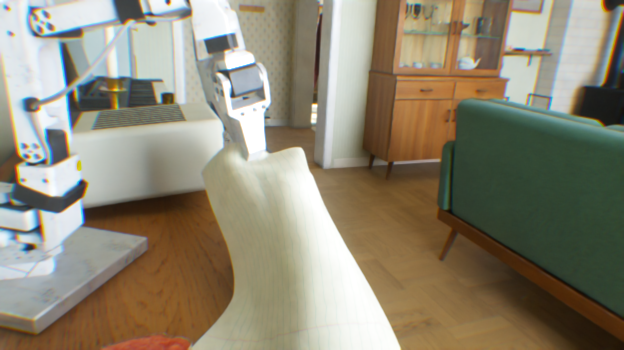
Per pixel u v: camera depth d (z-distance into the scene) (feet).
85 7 1.171
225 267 1.626
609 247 4.261
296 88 15.307
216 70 1.250
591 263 4.484
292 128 15.789
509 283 6.474
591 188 4.323
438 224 8.381
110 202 1.940
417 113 10.268
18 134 1.278
